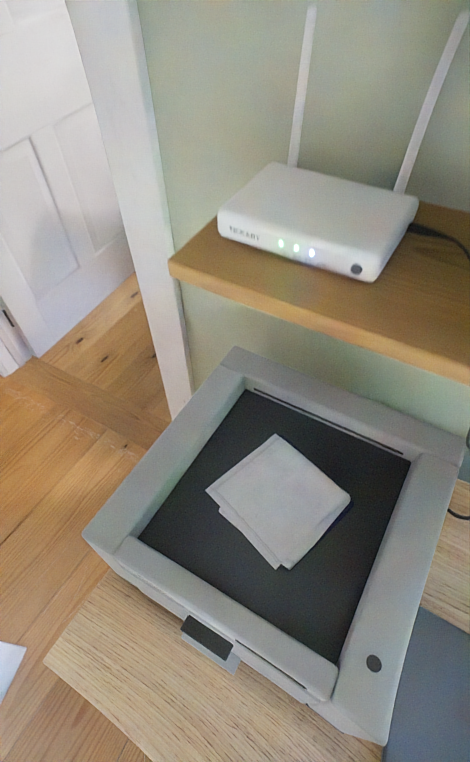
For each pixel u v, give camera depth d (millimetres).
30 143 1513
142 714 567
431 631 599
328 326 387
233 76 503
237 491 563
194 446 582
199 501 564
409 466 592
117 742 1137
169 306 861
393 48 417
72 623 628
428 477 544
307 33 399
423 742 537
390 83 434
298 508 548
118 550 496
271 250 429
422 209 482
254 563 517
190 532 540
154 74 551
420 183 482
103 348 1964
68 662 601
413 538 499
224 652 474
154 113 589
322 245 396
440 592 646
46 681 1212
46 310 1849
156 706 571
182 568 483
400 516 515
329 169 522
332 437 621
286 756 543
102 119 617
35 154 1542
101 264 2041
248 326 809
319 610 486
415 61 416
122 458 1618
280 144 530
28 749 1143
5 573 1380
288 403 647
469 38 393
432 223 465
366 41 423
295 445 613
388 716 406
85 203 1819
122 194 703
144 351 1950
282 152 536
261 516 542
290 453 592
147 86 559
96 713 1169
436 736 541
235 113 532
